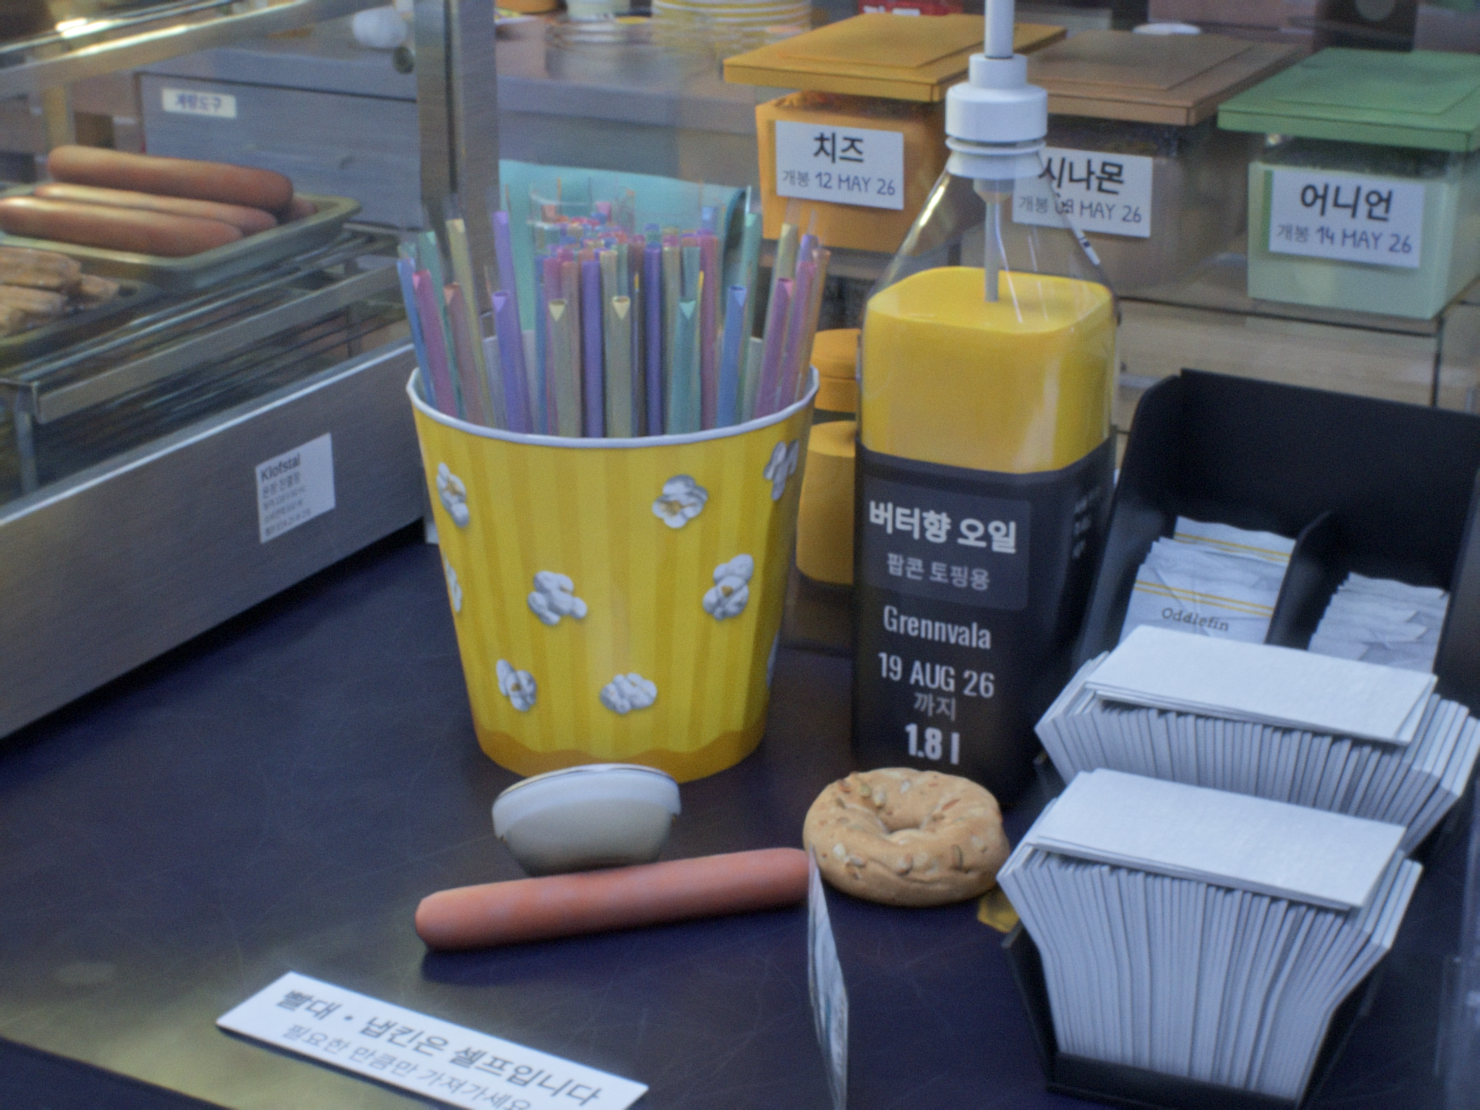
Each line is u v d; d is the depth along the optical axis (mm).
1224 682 983
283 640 1343
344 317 1479
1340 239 1166
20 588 1189
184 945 1047
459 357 1113
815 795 1173
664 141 2775
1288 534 1166
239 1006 1003
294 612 1378
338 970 1028
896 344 1106
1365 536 1147
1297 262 1183
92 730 1240
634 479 1108
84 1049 974
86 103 3690
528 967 1030
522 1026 989
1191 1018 921
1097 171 1208
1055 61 1255
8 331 1236
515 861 1114
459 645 1214
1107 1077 934
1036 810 1159
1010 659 1126
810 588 1409
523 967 1030
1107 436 1141
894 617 1143
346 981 1020
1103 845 921
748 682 1188
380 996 1010
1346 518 1149
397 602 1391
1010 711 1133
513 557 1137
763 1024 990
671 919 1057
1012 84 1089
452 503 1151
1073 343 1095
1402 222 1150
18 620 1191
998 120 1084
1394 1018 993
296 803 1167
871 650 1156
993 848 1078
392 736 1233
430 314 1126
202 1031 986
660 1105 938
